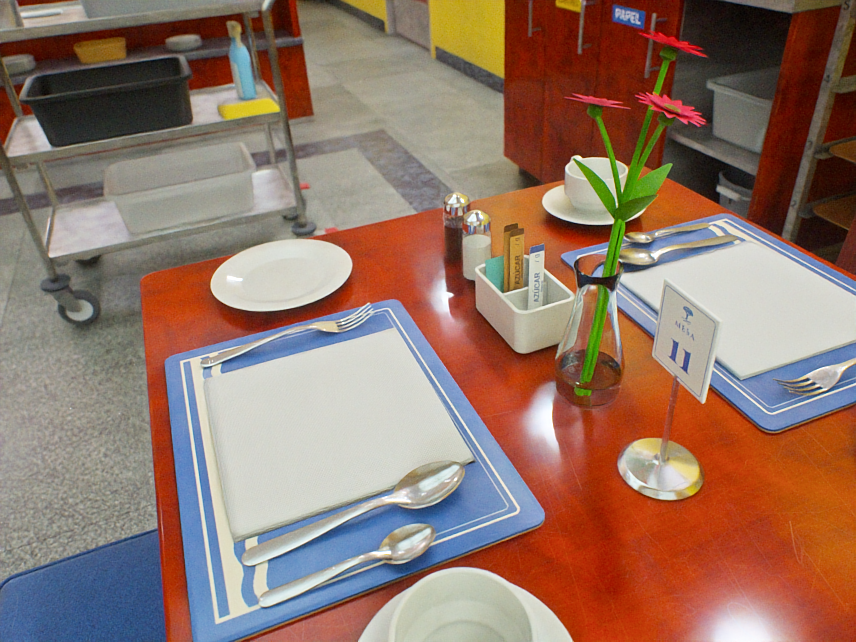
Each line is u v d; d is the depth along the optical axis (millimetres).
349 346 718
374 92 4289
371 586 482
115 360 2020
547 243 904
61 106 1930
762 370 649
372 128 3694
